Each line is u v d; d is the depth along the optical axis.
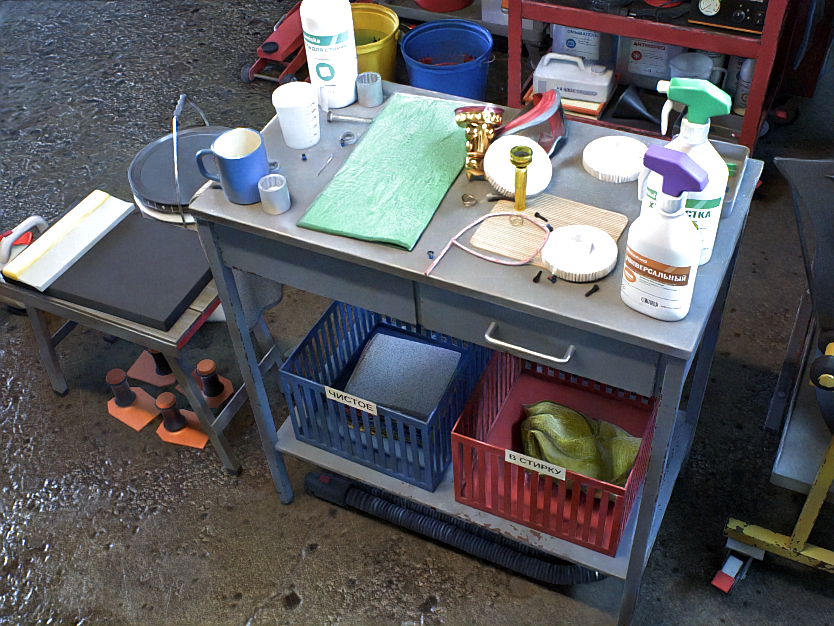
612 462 1.828
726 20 2.437
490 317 1.384
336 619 1.917
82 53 3.595
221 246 1.571
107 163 3.079
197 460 2.218
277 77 3.387
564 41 2.888
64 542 2.083
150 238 2.051
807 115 3.033
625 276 1.272
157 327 1.893
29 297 2.016
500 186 1.453
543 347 1.377
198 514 2.113
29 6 3.893
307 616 1.926
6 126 3.271
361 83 1.656
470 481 1.772
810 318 2.417
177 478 2.186
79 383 2.411
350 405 1.783
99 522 2.114
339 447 1.912
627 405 1.981
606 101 2.786
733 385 2.279
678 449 1.916
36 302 2.018
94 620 1.947
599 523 1.684
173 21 3.725
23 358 2.485
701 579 1.931
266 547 2.044
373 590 1.958
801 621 1.856
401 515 2.037
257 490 2.148
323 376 2.001
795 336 2.250
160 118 3.248
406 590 1.953
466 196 1.480
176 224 2.294
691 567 1.951
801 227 1.310
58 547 2.075
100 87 3.411
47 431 2.306
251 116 3.221
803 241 1.328
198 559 2.033
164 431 2.278
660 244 1.191
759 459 2.126
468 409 1.745
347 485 2.084
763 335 2.386
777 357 2.332
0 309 2.622
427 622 1.901
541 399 2.006
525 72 3.313
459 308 1.401
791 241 2.623
